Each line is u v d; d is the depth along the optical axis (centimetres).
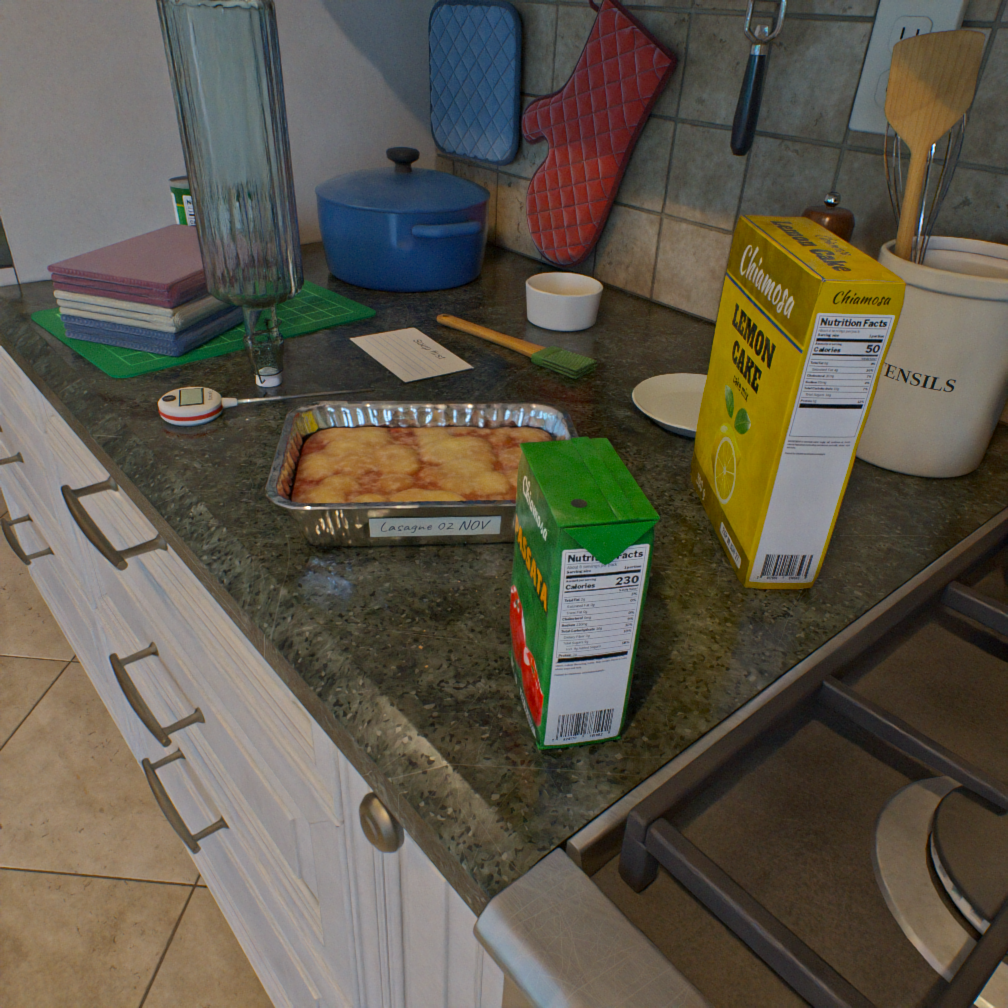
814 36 76.7
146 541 72.7
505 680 44.1
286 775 66.9
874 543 57.2
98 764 148.9
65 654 172.5
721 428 56.3
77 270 77.5
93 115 93.6
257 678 64.9
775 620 49.5
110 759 150.0
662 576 52.8
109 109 94.4
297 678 46.1
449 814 37.7
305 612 48.2
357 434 60.8
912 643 49.5
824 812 38.8
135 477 62.4
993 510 61.8
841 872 36.2
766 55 80.7
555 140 98.9
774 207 84.9
